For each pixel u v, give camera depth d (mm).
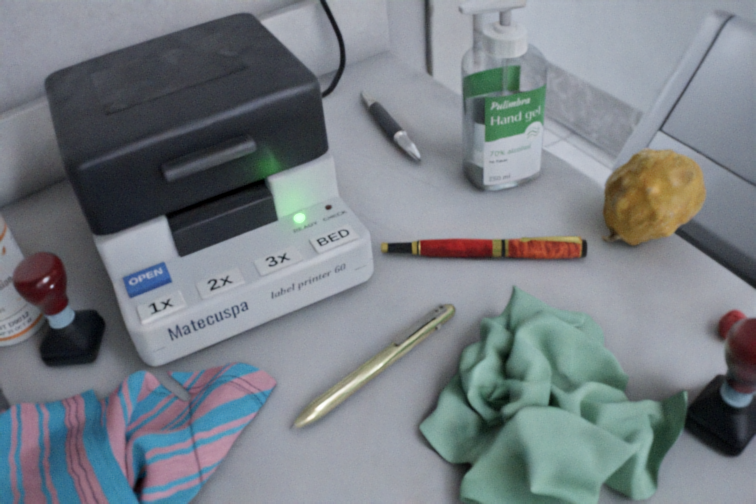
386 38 752
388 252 520
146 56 499
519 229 533
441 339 461
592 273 493
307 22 689
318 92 456
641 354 437
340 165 612
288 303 473
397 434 411
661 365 429
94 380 458
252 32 512
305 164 487
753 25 875
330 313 486
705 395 385
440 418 404
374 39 745
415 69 728
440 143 625
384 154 619
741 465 371
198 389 438
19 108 584
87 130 430
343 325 477
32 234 580
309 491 388
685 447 384
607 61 1935
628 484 357
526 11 2131
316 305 493
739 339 342
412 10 772
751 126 854
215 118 431
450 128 641
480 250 506
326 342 467
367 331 472
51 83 487
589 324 441
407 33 787
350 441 410
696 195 467
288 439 414
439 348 456
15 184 610
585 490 363
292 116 454
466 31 816
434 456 398
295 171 482
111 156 412
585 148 2136
